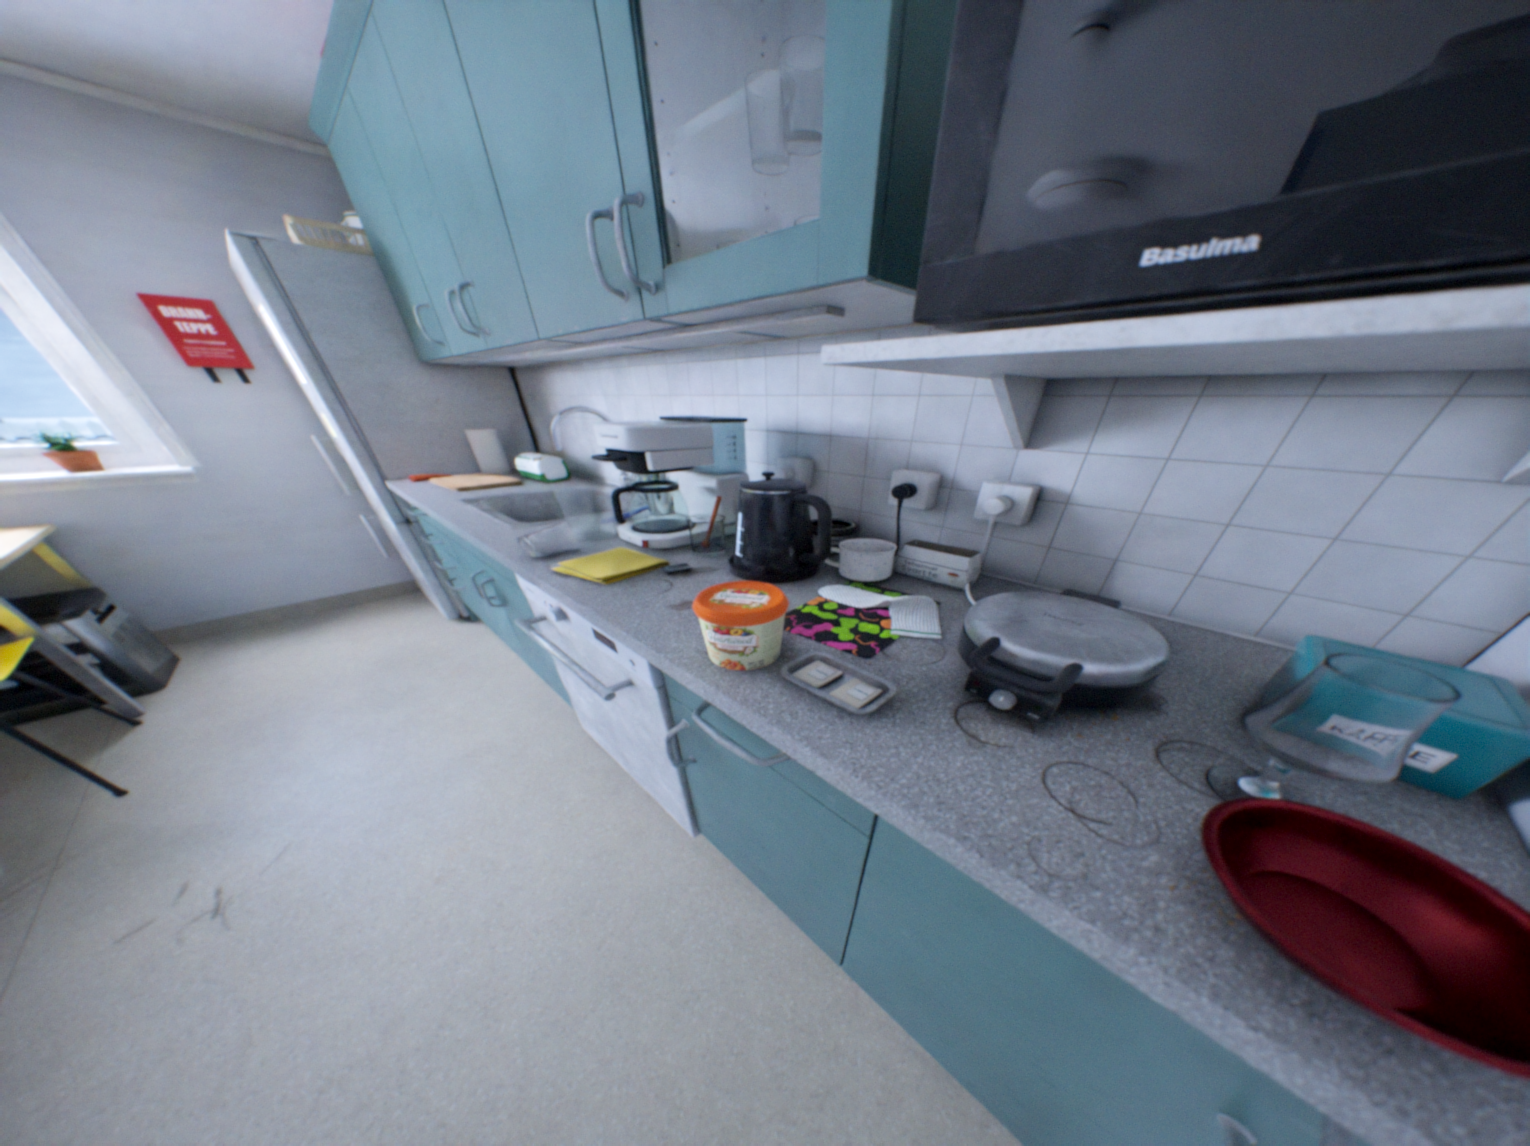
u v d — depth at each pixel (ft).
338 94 3.765
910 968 1.951
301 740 4.822
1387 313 0.735
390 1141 2.232
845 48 1.321
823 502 2.409
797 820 2.062
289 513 6.901
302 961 2.939
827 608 2.381
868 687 1.688
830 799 1.754
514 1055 2.529
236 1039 2.580
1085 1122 1.549
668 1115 2.322
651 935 3.101
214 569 6.621
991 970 1.522
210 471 6.200
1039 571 2.649
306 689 5.659
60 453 5.341
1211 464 1.948
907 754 1.409
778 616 1.722
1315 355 1.074
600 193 2.250
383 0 2.759
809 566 2.816
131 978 2.844
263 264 4.568
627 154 2.029
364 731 4.961
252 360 6.035
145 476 5.831
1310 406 1.694
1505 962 0.835
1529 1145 0.674
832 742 1.455
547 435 6.571
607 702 3.383
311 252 4.734
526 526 3.827
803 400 3.241
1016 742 1.463
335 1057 2.514
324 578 7.514
